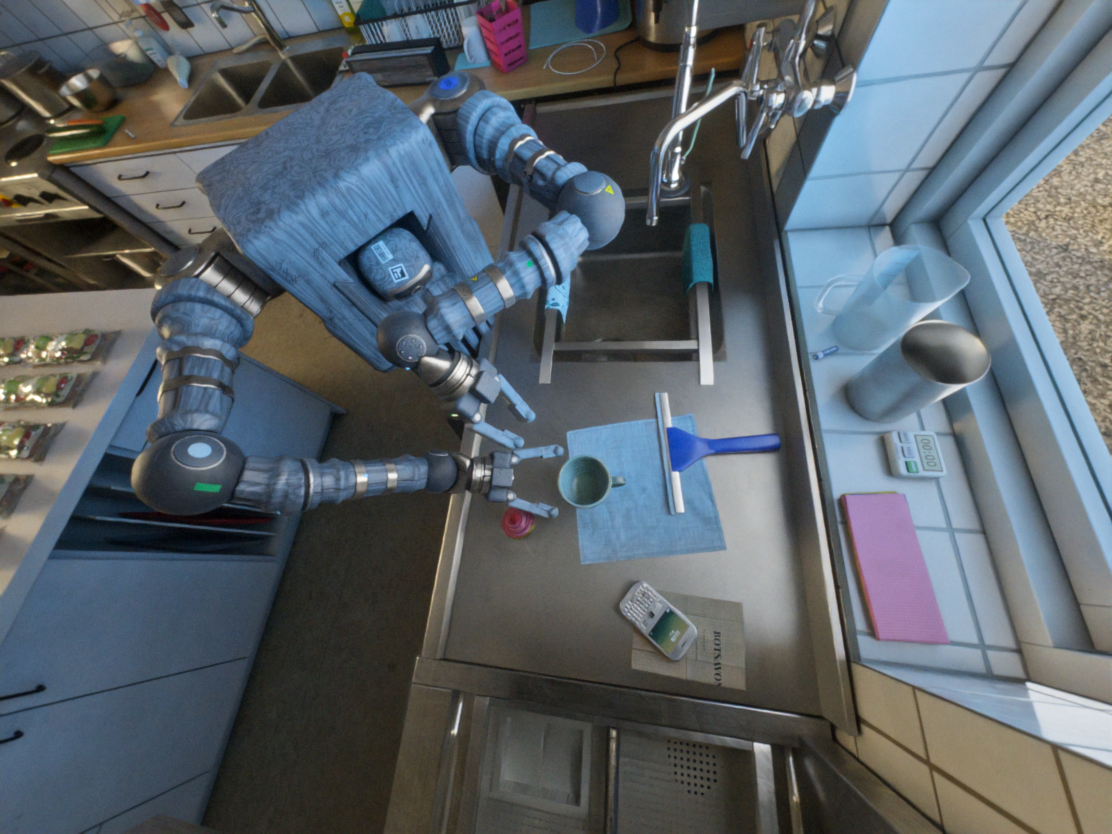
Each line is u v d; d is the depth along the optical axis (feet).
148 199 5.915
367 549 5.477
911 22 1.638
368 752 4.536
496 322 3.069
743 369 2.615
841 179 2.295
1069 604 1.567
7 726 2.965
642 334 3.733
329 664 4.979
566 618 2.224
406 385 6.440
